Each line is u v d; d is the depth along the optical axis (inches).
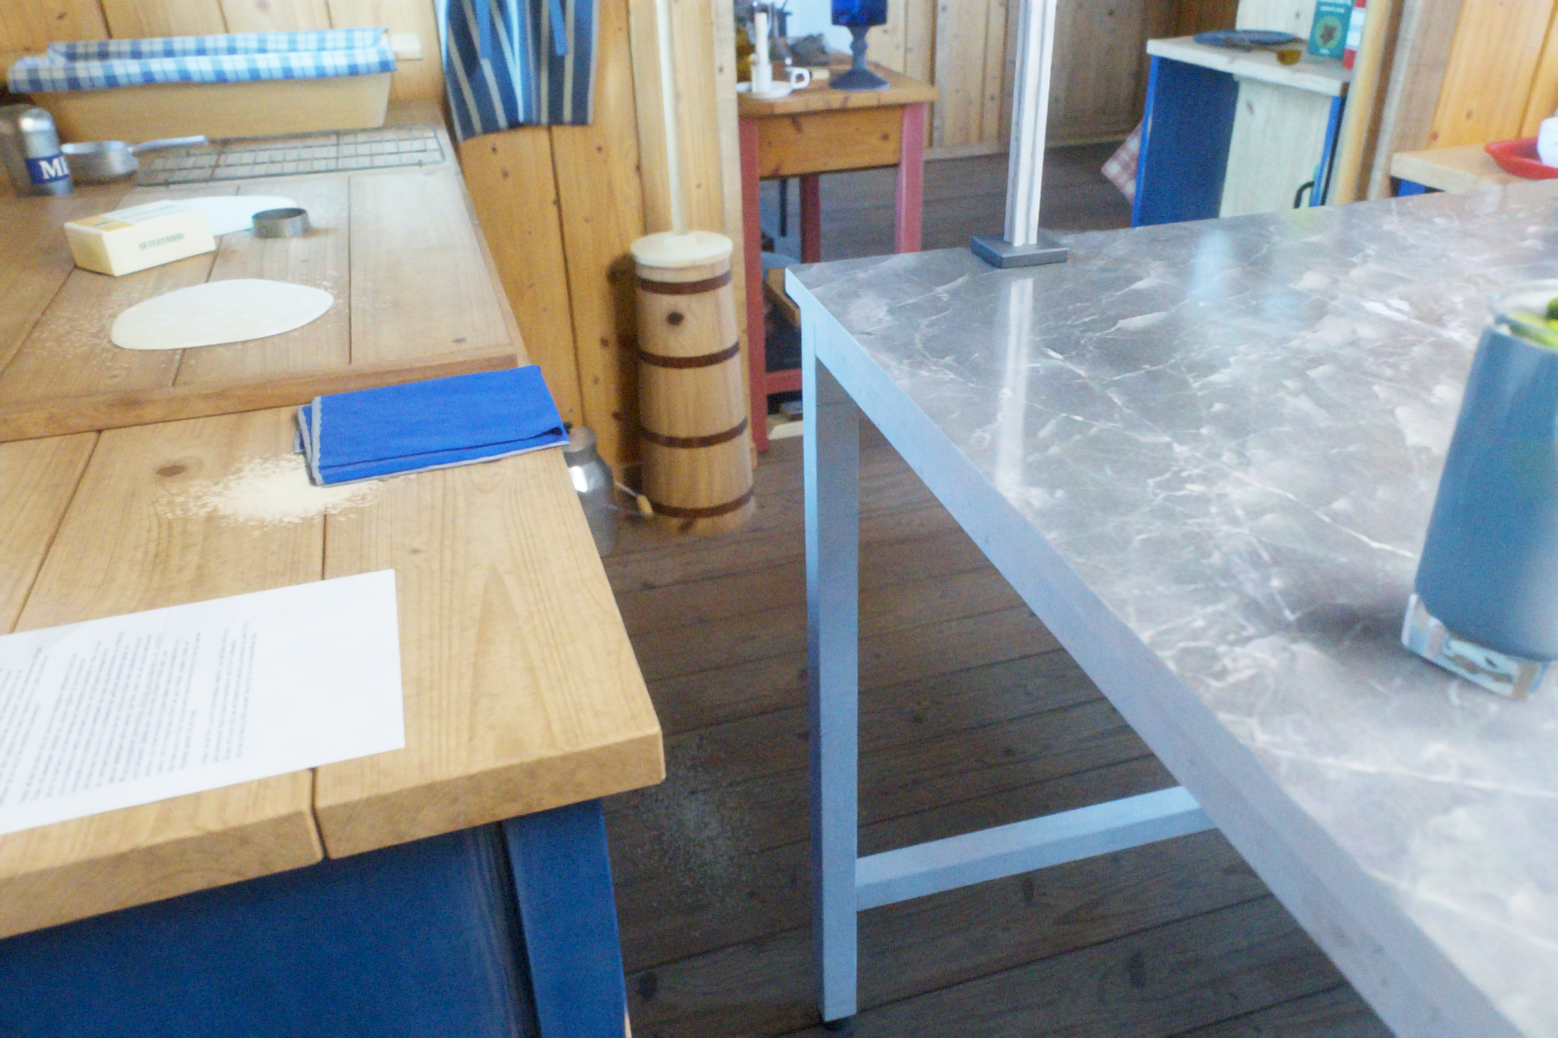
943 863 51.20
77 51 72.73
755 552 91.37
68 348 38.22
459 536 28.85
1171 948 57.84
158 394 34.78
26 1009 22.40
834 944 51.47
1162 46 85.42
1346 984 56.01
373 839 21.44
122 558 28.31
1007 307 34.71
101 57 72.82
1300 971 56.58
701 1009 55.36
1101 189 185.08
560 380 95.49
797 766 69.80
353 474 31.33
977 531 27.33
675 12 85.62
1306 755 17.43
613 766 22.35
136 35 76.68
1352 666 19.27
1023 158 37.13
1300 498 24.20
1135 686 21.32
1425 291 34.90
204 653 24.75
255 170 63.73
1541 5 66.42
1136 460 25.87
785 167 95.67
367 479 31.44
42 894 19.94
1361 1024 54.07
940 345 32.18
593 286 92.82
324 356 37.20
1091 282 36.49
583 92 85.73
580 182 88.95
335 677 23.90
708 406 89.51
